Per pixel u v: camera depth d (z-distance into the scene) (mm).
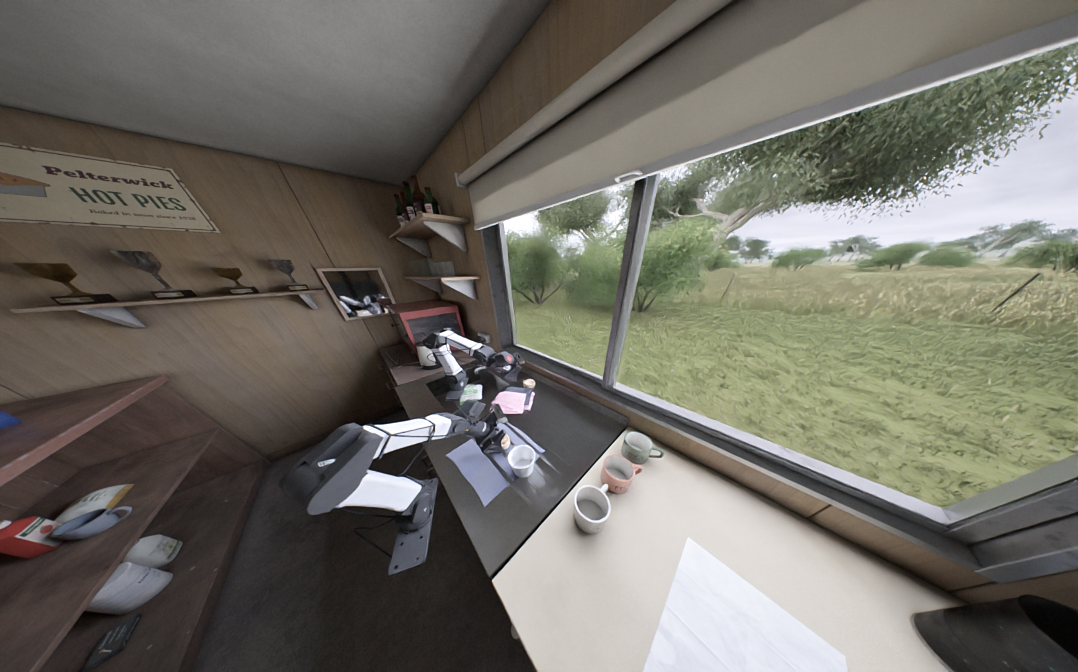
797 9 261
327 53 546
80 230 816
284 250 1169
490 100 658
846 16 243
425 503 465
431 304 1500
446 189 1051
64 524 696
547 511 514
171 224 930
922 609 356
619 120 431
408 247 1553
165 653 683
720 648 325
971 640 287
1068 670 232
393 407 1912
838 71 258
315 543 1013
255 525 1093
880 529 406
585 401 896
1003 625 268
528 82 552
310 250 1234
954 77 216
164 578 834
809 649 322
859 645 324
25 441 633
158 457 1021
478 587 858
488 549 447
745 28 291
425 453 1497
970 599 360
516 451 622
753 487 547
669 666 311
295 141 901
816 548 435
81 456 959
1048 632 278
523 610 366
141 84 618
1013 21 194
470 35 513
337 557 961
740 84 311
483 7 459
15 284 776
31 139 717
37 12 446
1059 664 236
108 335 926
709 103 339
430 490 483
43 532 670
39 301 812
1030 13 189
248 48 528
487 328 1361
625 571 409
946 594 371
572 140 512
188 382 1113
